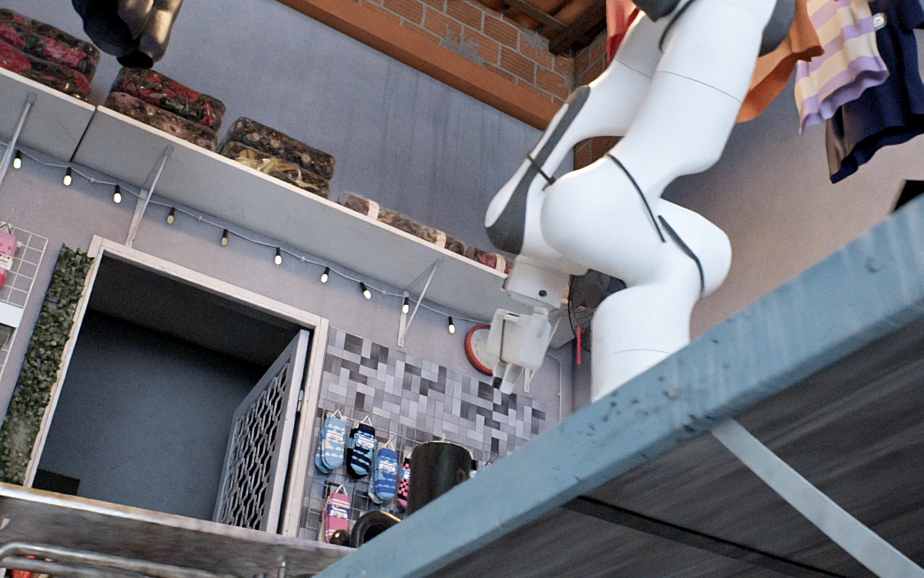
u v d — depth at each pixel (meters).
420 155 4.363
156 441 4.529
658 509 1.104
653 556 1.220
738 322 0.797
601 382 1.168
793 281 0.758
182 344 4.800
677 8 1.294
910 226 0.678
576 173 1.264
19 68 3.193
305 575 1.584
